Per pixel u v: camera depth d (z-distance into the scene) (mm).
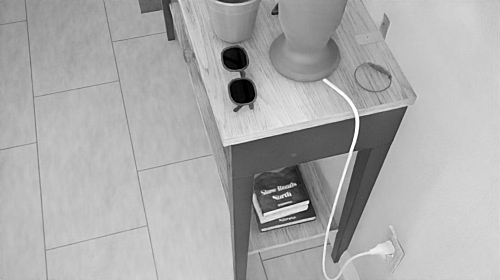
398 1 909
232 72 945
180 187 1727
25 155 1790
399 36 933
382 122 981
